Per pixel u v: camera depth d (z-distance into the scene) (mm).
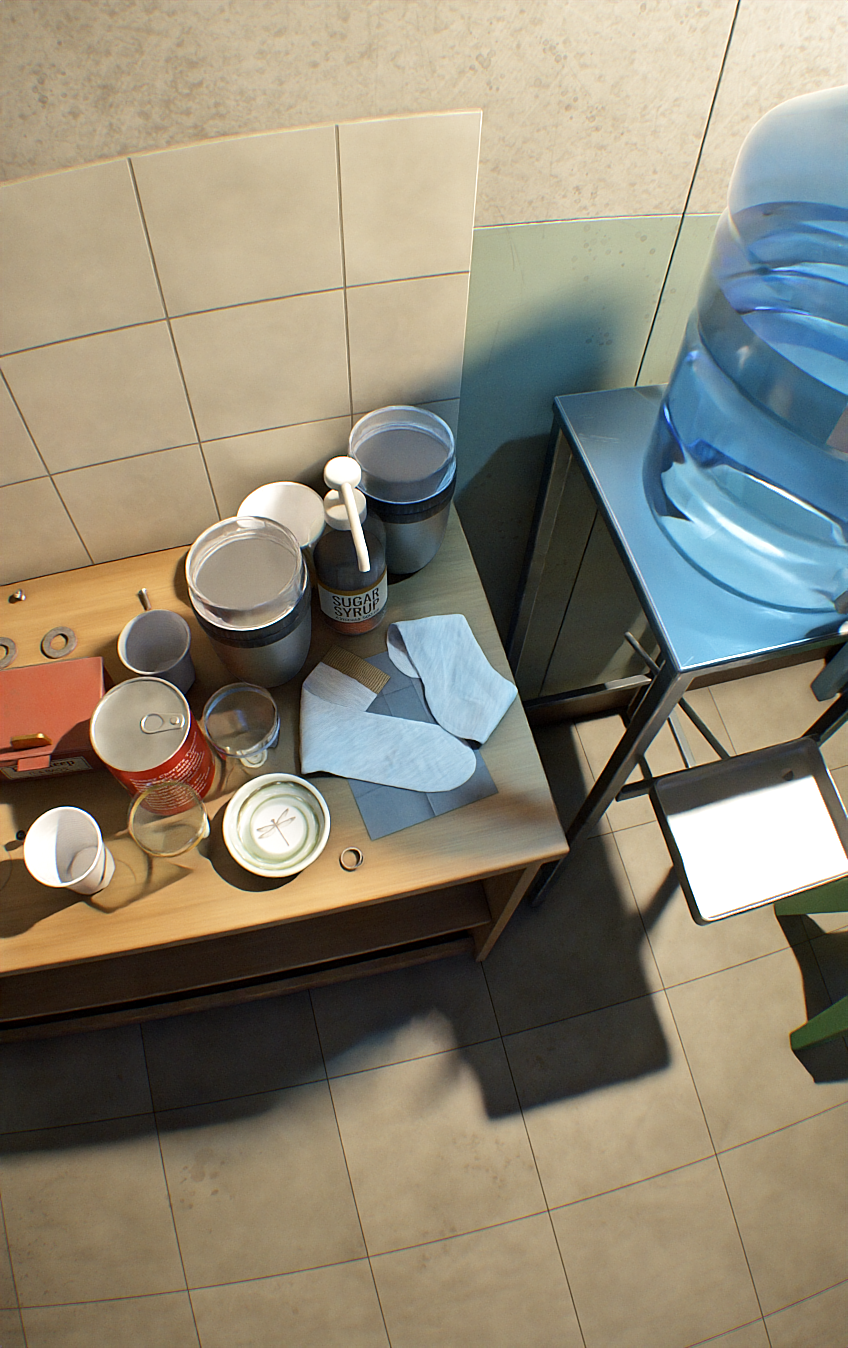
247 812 754
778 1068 1313
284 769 786
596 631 1342
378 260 649
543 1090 1304
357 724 802
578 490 1003
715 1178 1228
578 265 704
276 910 722
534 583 1088
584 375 831
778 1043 1334
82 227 554
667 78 551
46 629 855
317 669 832
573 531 1078
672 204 661
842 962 1399
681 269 729
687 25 512
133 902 722
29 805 762
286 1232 1189
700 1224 1192
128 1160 1233
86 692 756
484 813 768
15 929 705
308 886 733
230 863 741
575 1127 1275
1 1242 1150
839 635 697
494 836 758
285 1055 1327
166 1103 1281
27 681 760
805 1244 1166
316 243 621
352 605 801
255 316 669
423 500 759
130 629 775
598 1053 1333
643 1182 1229
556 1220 1202
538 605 1225
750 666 1632
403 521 778
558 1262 1169
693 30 516
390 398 792
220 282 631
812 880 892
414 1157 1252
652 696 748
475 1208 1212
